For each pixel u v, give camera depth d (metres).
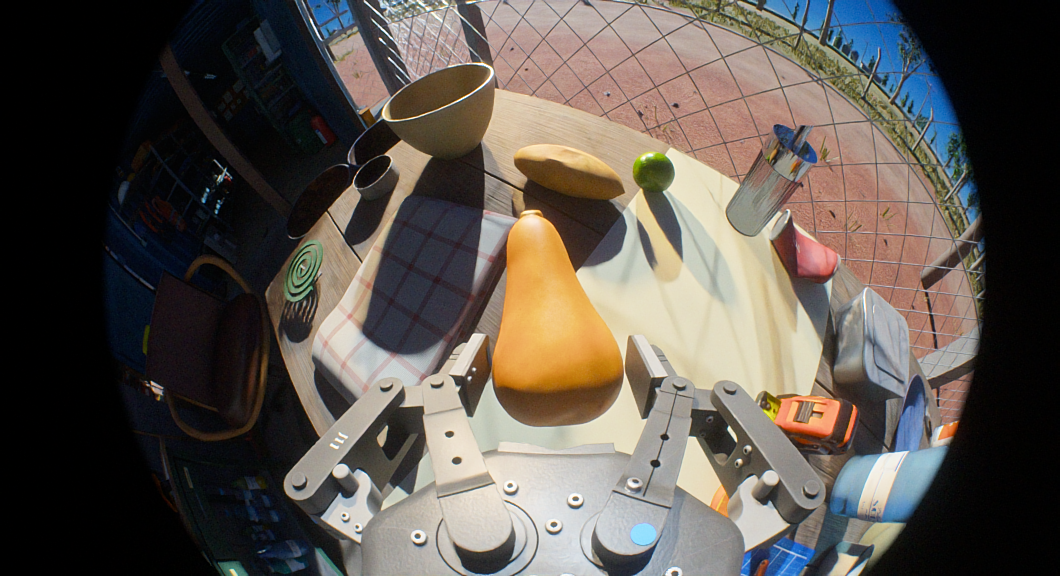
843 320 0.198
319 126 1.767
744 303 0.252
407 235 0.329
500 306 0.286
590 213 0.328
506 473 0.051
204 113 0.255
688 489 0.177
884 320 0.140
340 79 0.918
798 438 0.143
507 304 0.132
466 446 0.053
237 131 2.798
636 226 0.310
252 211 1.907
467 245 0.310
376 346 0.261
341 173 0.931
